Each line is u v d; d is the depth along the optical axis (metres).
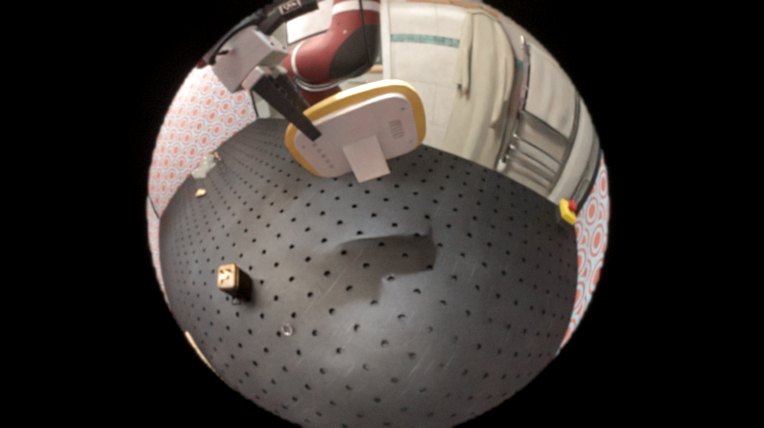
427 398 0.150
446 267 0.314
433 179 0.471
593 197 0.213
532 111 0.599
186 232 0.371
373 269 0.321
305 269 0.321
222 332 0.199
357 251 0.346
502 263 0.303
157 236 0.319
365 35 0.198
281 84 0.154
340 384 0.178
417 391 0.164
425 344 0.225
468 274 0.300
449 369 0.186
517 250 0.317
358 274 0.315
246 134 0.838
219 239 0.361
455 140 1.051
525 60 0.416
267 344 0.212
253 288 0.285
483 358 0.185
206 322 0.198
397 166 0.510
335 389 0.169
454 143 1.070
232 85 0.099
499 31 0.352
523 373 0.117
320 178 0.491
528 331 0.191
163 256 0.273
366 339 0.237
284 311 0.262
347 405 0.145
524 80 0.523
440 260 0.324
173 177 0.530
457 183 0.459
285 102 0.134
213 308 0.232
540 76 0.405
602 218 0.136
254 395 0.100
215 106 0.661
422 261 0.326
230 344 0.186
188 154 0.612
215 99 0.629
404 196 0.434
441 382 0.170
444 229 0.369
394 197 0.433
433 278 0.302
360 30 0.218
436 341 0.226
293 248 0.364
